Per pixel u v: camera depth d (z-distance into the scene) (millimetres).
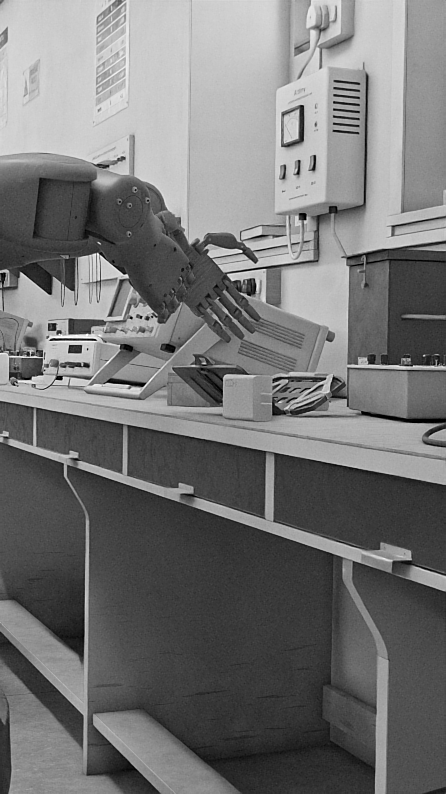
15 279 5291
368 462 1196
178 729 2423
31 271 4724
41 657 2777
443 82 2336
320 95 2426
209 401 1804
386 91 2374
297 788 2299
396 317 1924
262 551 2479
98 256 4110
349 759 2468
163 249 1486
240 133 3421
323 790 2290
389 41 2364
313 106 2455
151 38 3662
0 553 3404
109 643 2360
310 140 2467
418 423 1600
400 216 2300
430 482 1128
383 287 1937
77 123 4417
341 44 2546
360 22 2470
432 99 2328
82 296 4356
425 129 2325
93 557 2341
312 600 2527
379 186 2399
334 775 2373
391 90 2343
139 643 2384
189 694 2429
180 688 2421
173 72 3485
